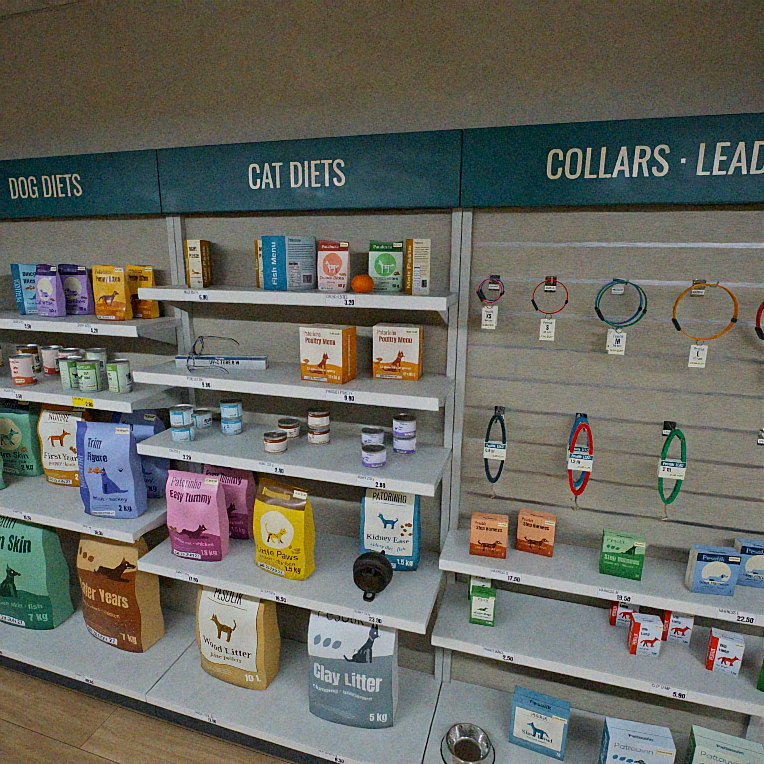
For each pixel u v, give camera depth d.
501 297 1.513
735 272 1.323
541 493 1.617
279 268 1.509
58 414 1.986
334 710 1.688
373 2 1.450
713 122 1.199
